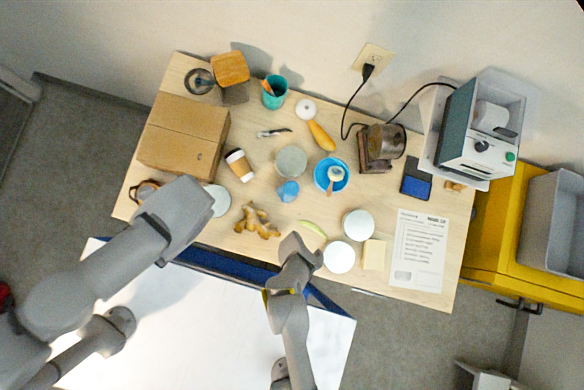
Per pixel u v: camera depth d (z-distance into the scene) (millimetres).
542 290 1010
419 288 1015
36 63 1542
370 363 1819
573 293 1019
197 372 881
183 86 995
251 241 966
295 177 1007
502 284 994
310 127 1011
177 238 423
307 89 1047
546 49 598
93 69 1413
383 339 1844
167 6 818
